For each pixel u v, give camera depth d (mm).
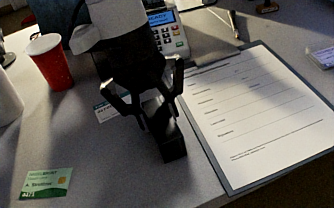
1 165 495
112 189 425
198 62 603
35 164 485
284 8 745
